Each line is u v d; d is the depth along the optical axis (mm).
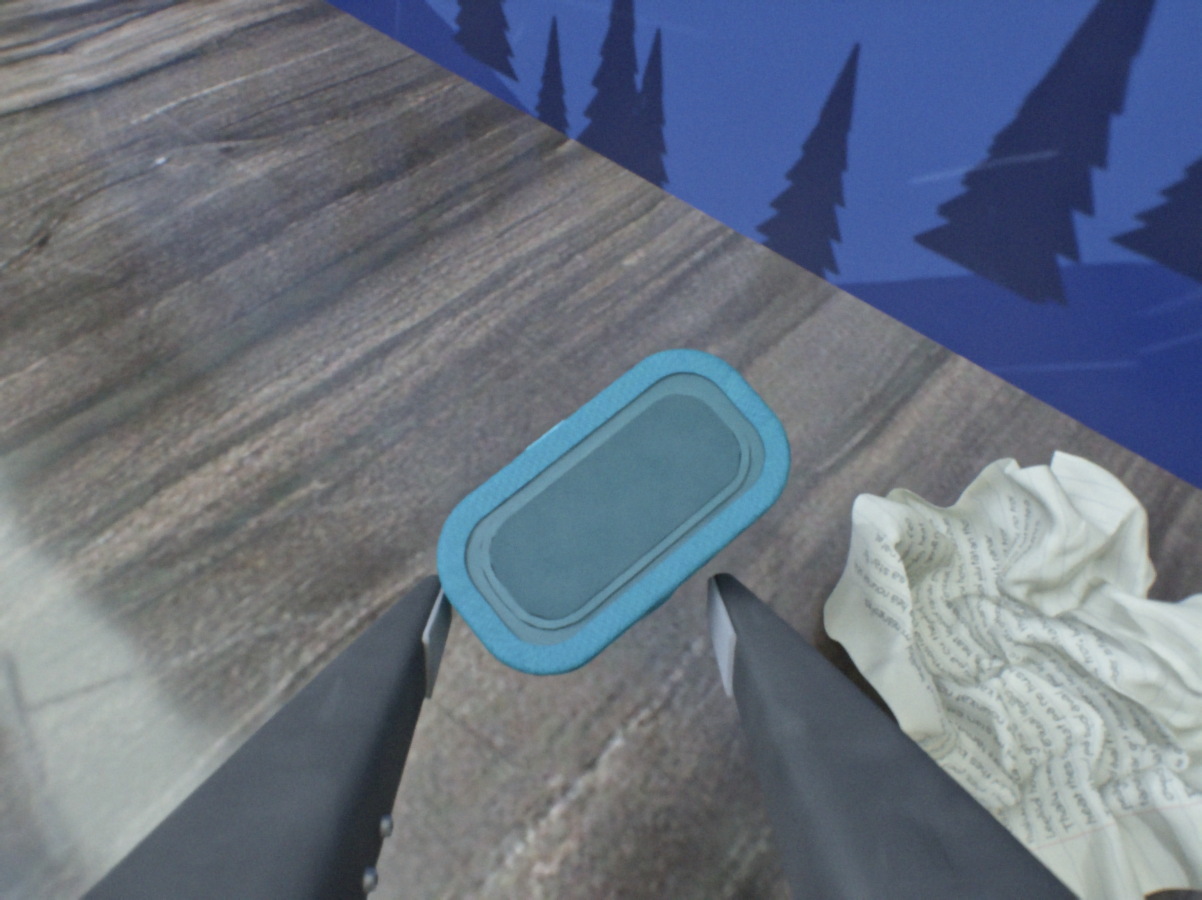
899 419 386
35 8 577
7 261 415
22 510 326
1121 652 271
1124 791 262
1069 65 316
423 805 267
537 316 414
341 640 300
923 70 353
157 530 324
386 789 129
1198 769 271
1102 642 274
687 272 443
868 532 296
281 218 450
